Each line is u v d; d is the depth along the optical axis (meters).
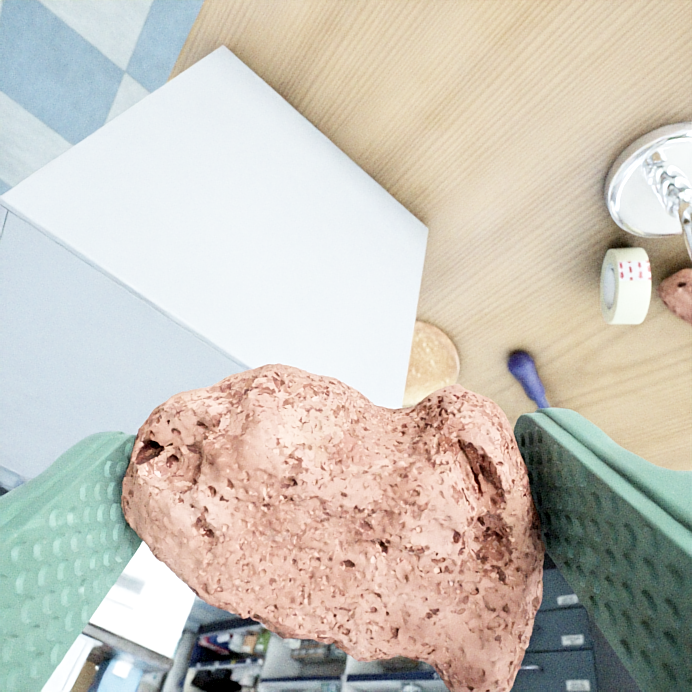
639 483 0.066
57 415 0.281
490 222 0.378
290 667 3.711
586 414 0.494
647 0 0.270
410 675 2.566
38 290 0.208
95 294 0.201
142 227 0.211
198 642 4.565
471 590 0.079
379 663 3.030
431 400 0.092
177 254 0.215
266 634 3.800
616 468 0.071
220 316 0.213
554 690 1.877
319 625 0.081
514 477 0.081
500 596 0.080
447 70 0.315
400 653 0.082
